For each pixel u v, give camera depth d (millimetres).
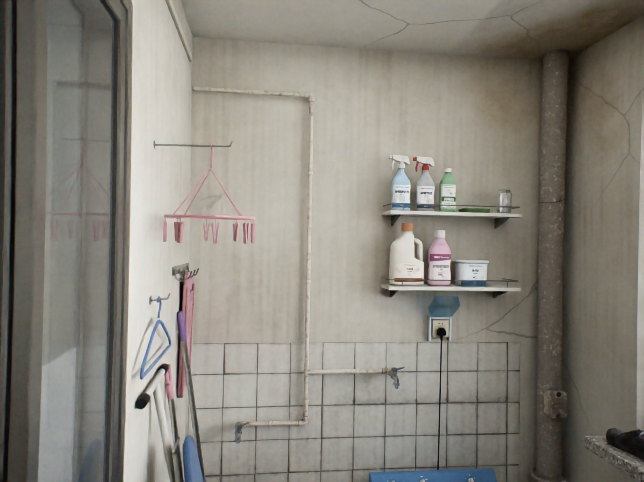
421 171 2376
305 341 2270
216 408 2259
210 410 2254
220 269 2258
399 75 2361
